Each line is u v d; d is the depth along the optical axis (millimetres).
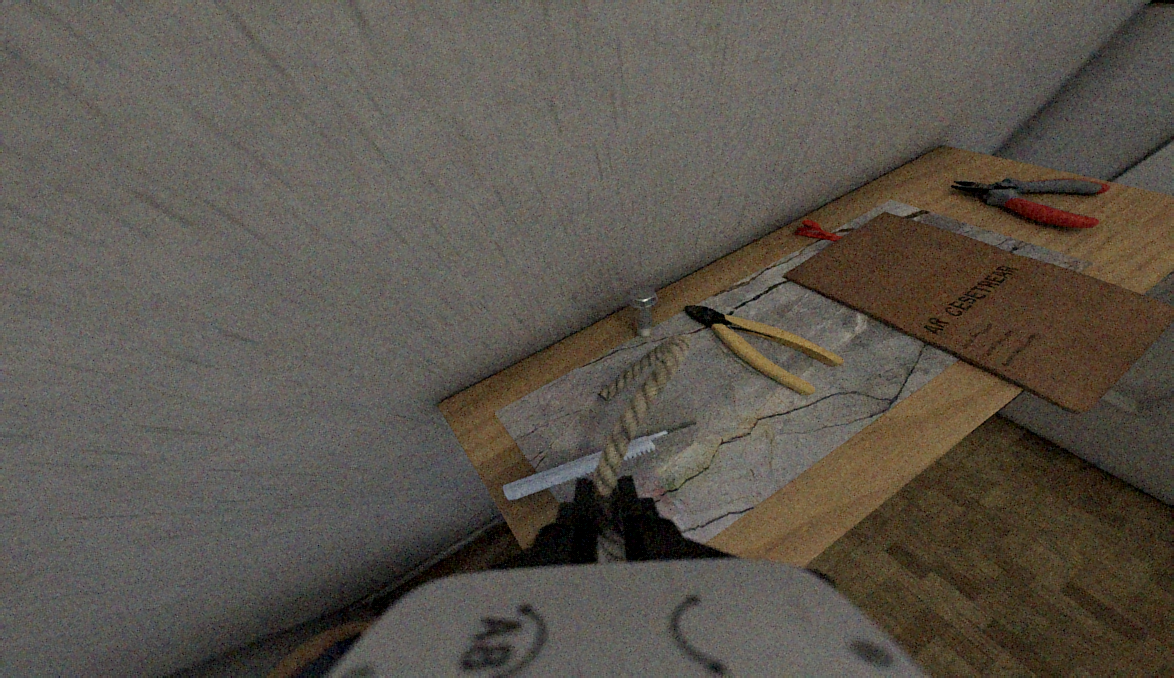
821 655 55
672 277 324
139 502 199
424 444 330
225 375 164
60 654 288
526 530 214
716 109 191
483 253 186
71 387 134
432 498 474
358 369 206
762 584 74
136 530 216
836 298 286
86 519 189
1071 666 637
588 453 238
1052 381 226
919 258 299
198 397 165
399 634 66
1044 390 223
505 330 252
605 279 267
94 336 124
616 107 159
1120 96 456
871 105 268
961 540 768
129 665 384
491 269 198
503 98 132
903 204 354
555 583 78
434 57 112
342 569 519
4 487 151
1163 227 295
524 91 134
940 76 288
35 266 103
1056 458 840
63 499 171
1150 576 696
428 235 161
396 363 219
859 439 222
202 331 142
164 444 177
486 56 119
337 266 150
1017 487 815
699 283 324
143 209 105
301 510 307
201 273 126
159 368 145
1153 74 428
